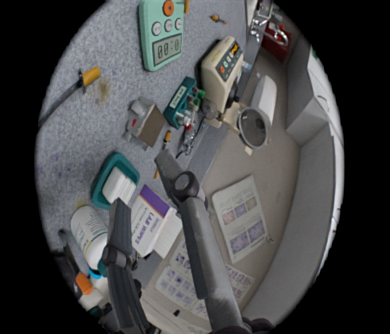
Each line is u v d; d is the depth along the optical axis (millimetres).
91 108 87
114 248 50
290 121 539
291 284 218
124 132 151
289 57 682
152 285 447
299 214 385
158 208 254
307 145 475
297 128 496
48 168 53
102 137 118
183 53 176
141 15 68
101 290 149
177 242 501
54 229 64
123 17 60
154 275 462
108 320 328
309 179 388
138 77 127
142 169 238
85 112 82
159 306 235
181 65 191
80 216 101
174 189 50
